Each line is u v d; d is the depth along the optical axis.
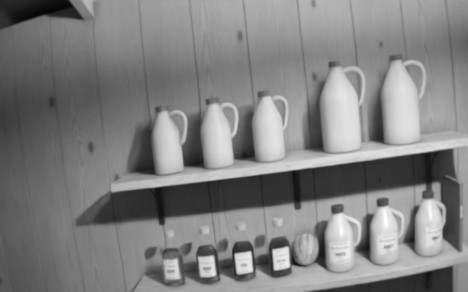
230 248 1.451
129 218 1.475
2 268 1.561
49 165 1.483
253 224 1.433
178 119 1.417
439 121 1.331
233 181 1.423
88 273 1.517
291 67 1.362
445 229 1.320
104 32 1.408
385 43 1.322
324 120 1.237
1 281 1.569
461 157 1.336
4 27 1.523
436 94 1.322
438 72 1.313
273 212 1.422
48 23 1.424
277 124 1.241
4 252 1.551
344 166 1.382
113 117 1.439
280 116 1.266
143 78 1.413
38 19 1.425
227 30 1.368
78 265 1.517
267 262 1.445
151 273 1.491
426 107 1.331
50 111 1.459
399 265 1.226
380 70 1.334
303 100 1.370
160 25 1.387
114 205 1.475
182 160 1.320
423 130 1.341
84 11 1.361
